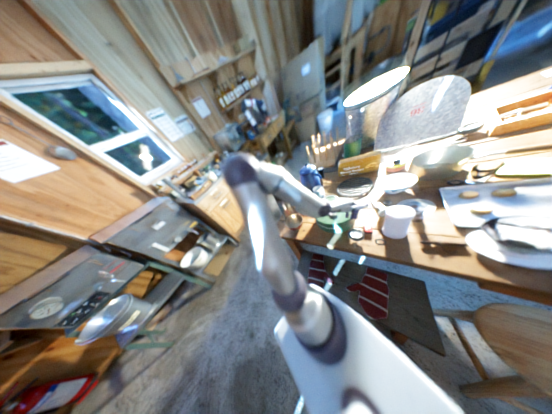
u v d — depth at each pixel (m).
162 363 1.485
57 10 1.520
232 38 2.766
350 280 0.839
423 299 0.715
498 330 0.637
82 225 1.534
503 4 1.482
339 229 0.710
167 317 1.788
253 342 1.239
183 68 2.050
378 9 4.220
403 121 0.995
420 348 0.938
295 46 4.442
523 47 2.380
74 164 1.499
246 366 1.176
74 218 1.506
